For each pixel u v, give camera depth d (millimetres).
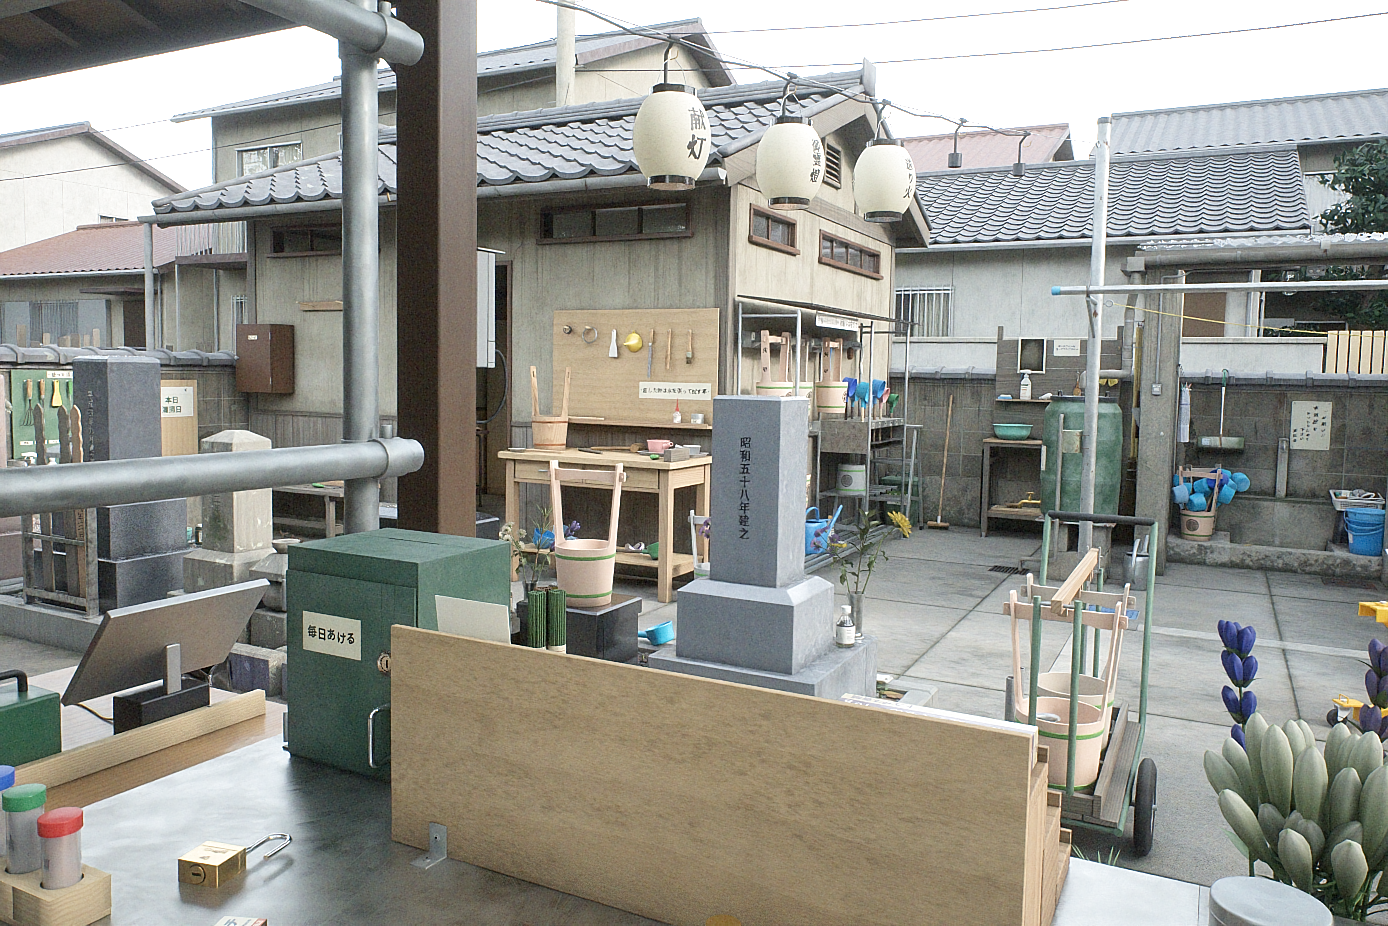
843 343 7802
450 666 937
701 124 2231
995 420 8563
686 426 6066
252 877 908
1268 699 4189
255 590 1648
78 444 4509
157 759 1505
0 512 964
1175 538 7449
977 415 8774
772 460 3169
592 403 6507
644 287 6330
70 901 812
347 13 1301
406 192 1826
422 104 1798
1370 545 6835
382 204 6392
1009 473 8678
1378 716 1086
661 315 6240
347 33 1316
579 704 873
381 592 1107
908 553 7470
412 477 1856
